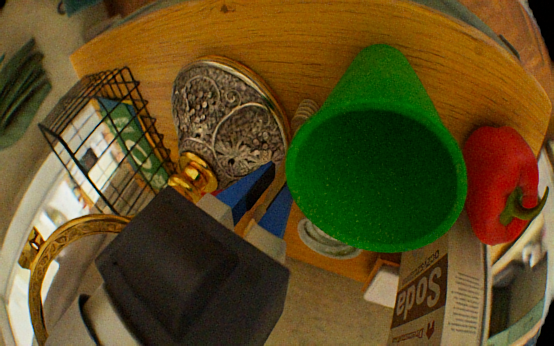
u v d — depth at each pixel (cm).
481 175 9.7
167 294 6.0
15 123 66.1
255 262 8.4
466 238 13.2
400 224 10.9
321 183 12.6
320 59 16.2
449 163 7.3
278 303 8.6
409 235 10.1
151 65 24.4
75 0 80.4
